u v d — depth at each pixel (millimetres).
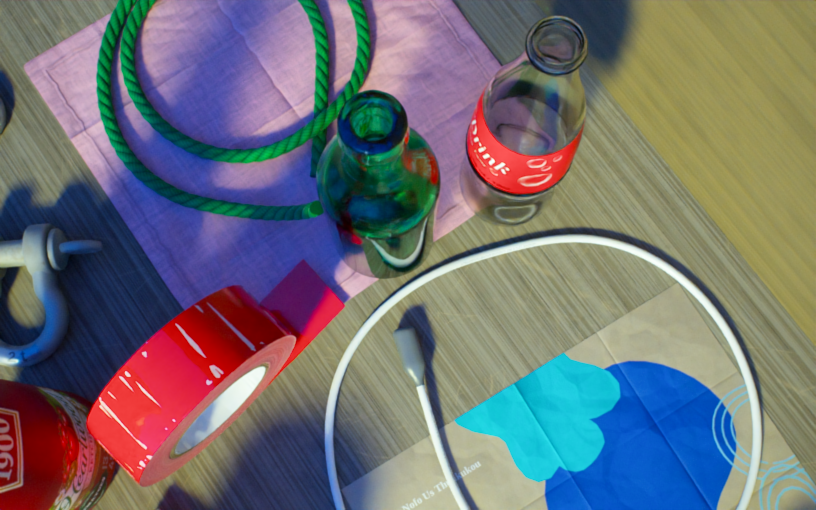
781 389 534
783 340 541
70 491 458
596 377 535
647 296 547
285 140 550
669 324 542
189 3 587
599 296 546
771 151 453
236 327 444
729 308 545
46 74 576
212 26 584
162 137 567
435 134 568
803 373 537
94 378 534
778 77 411
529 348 539
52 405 451
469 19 587
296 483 521
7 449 394
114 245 552
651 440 527
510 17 587
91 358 536
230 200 558
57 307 527
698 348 539
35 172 562
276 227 554
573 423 529
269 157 554
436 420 529
